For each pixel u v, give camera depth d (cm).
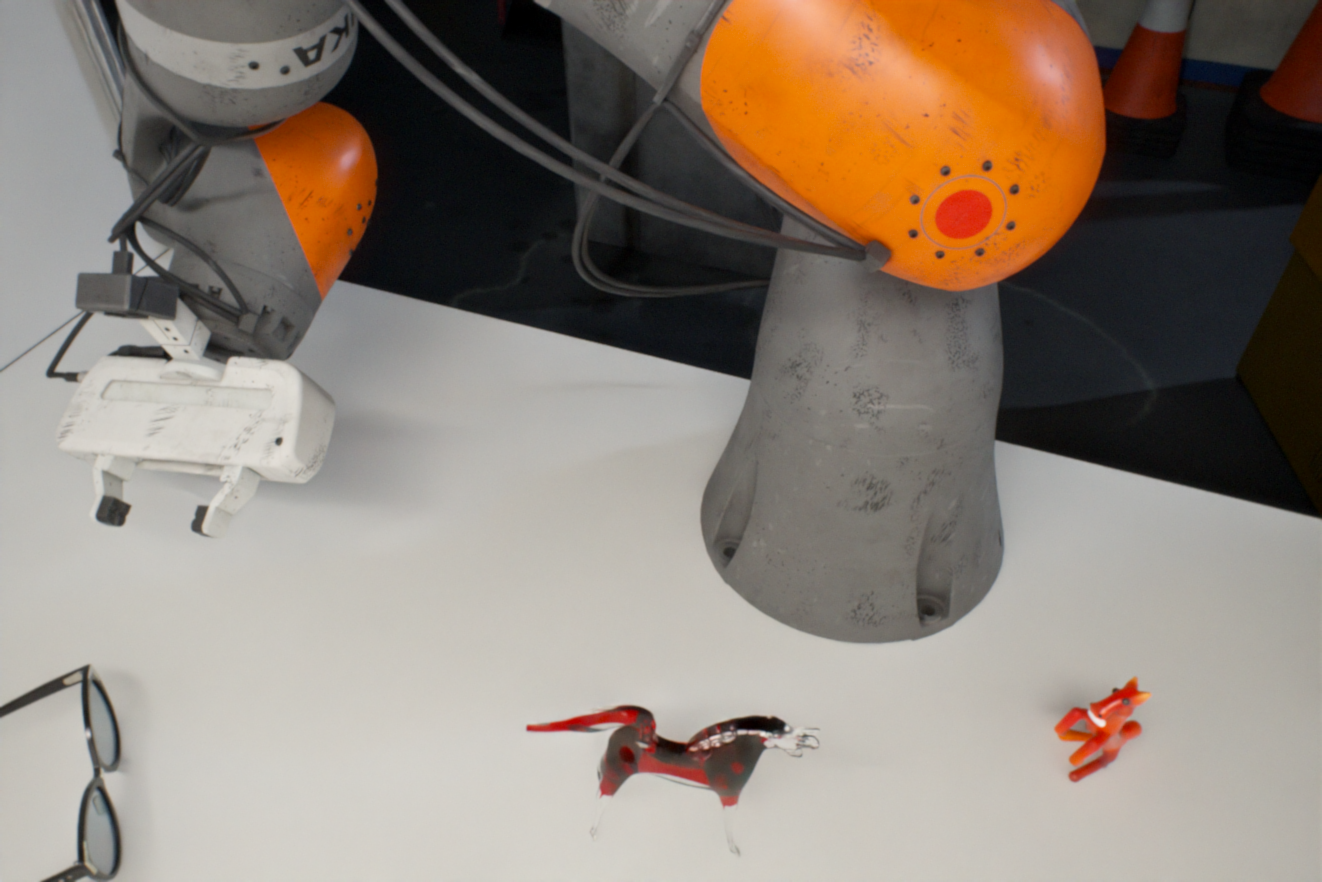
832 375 63.1
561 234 249.8
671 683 70.0
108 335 100.2
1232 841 61.4
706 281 234.1
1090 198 259.9
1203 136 284.3
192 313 67.6
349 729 67.7
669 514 81.7
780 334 65.9
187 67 56.9
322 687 70.1
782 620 73.0
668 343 217.1
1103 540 79.2
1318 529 79.8
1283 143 260.4
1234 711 68.0
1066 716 62.6
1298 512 179.2
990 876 60.0
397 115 299.4
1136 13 301.4
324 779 65.0
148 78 59.6
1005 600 75.0
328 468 86.0
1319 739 66.4
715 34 46.0
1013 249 48.4
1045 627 73.2
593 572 77.4
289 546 79.6
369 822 62.9
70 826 62.9
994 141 44.7
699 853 61.2
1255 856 60.7
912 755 65.8
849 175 46.7
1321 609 74.1
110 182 102.4
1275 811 62.8
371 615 74.6
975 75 44.1
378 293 105.0
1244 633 72.6
